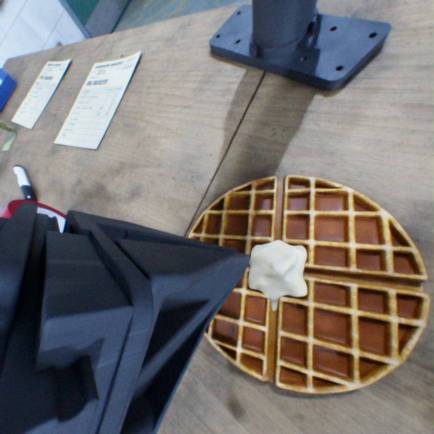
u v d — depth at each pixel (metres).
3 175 0.423
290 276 0.122
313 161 0.163
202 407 0.149
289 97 0.188
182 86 0.256
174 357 0.067
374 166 0.144
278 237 0.149
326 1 0.199
